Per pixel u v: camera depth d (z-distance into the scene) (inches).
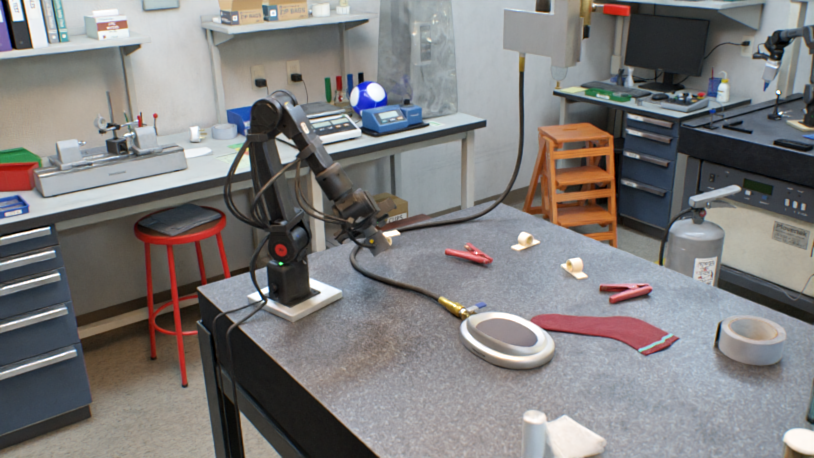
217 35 130.73
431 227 80.45
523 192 194.96
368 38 154.34
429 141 135.93
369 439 47.91
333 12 141.79
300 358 56.96
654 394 51.69
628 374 54.00
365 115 132.11
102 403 117.51
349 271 70.85
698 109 162.31
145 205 108.49
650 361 55.50
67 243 130.91
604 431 48.12
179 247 143.41
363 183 164.34
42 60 120.20
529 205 174.83
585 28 69.02
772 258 134.16
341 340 59.26
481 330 58.32
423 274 69.89
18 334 102.35
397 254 74.19
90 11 122.21
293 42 144.81
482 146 181.89
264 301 63.06
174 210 121.35
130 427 111.74
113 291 138.32
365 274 69.59
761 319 57.25
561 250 74.18
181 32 131.76
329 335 60.02
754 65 169.38
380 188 167.48
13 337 102.08
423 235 78.47
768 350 54.17
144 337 136.00
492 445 47.10
